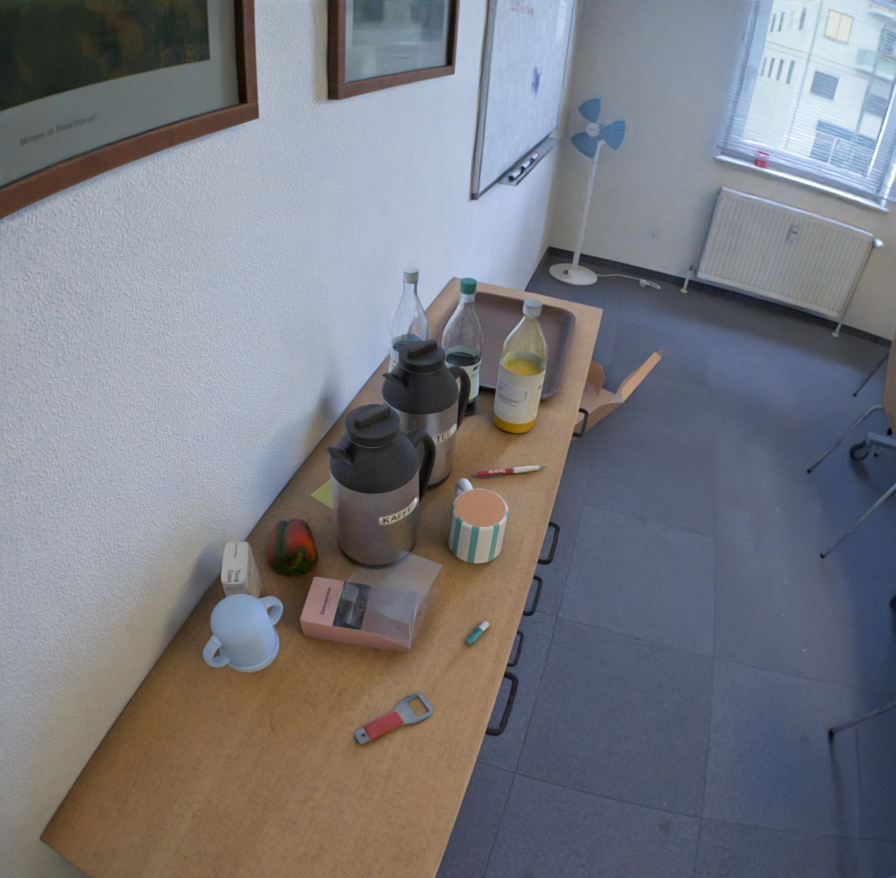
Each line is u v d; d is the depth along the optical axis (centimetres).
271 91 61.9
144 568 64.0
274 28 57.5
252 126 61.1
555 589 171.9
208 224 59.8
